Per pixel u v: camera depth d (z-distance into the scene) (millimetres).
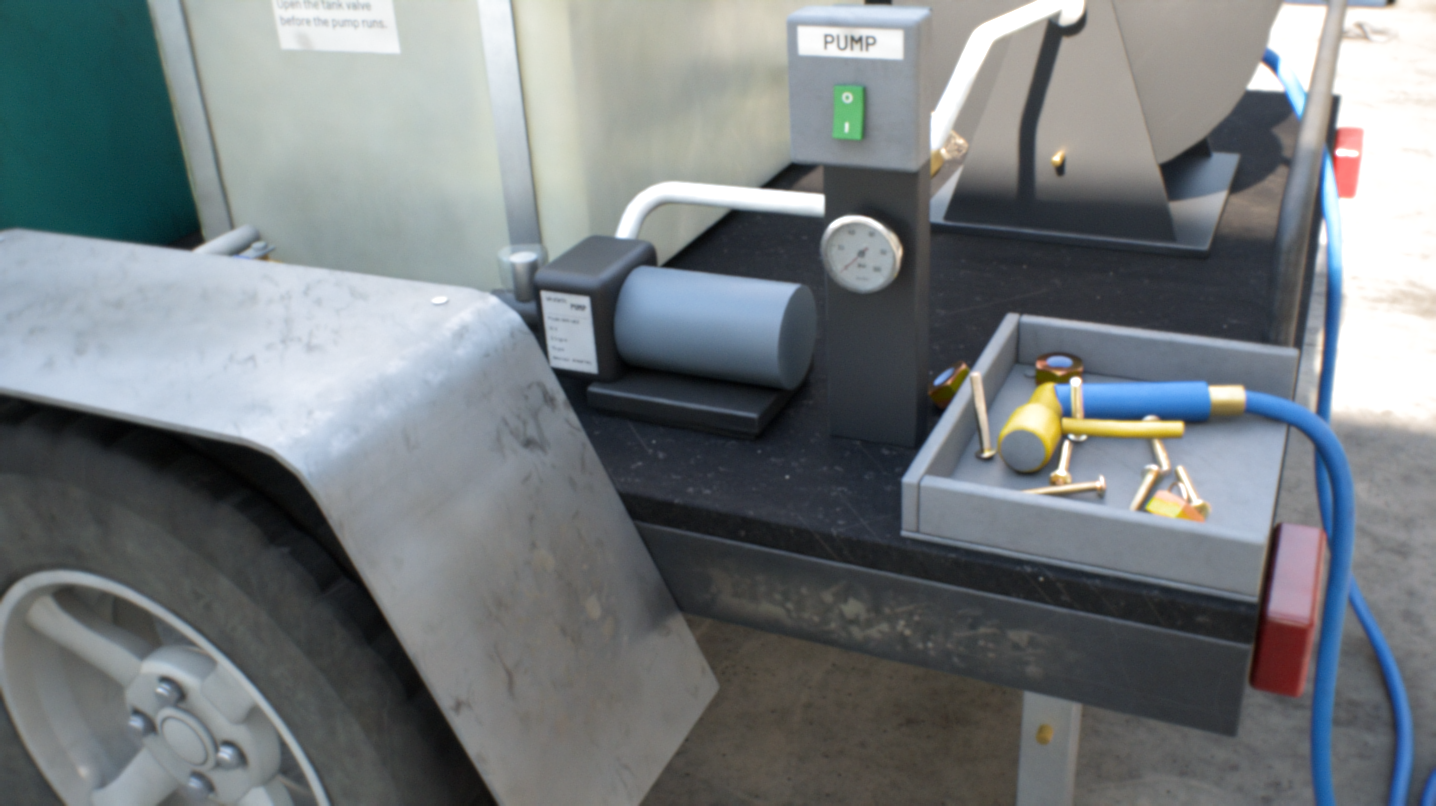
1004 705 1513
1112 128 1286
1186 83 1264
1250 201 1433
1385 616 1608
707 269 1347
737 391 1047
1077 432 962
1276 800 1354
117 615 1186
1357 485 1875
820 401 1078
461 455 853
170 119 1494
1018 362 1106
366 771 915
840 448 1008
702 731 1506
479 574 841
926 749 1457
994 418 1027
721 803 1403
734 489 964
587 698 893
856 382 994
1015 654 887
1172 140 1293
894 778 1421
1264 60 1322
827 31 845
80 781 1158
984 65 1340
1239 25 1221
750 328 1006
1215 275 1259
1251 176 1505
